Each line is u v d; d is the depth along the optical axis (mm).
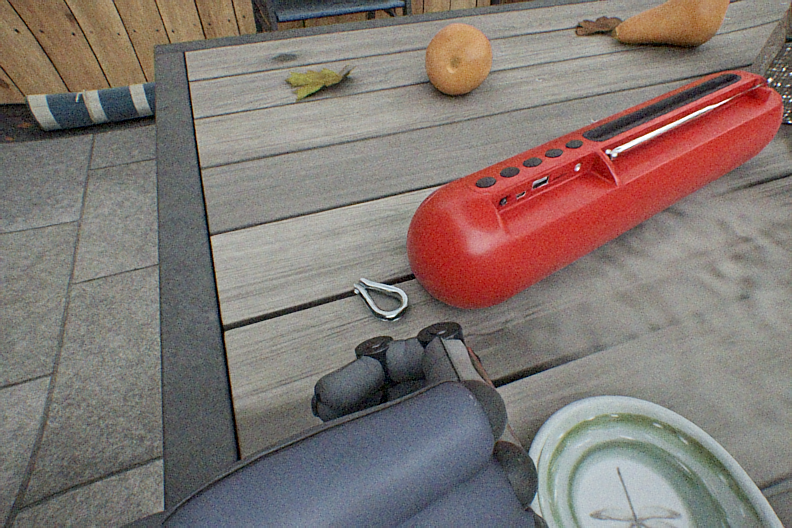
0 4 1779
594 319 296
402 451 91
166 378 263
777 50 448
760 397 258
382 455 89
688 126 338
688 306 303
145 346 1178
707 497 211
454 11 713
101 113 1889
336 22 2153
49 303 1274
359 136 452
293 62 573
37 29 1832
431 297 308
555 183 283
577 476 218
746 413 251
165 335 284
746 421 248
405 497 89
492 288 256
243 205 375
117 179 1684
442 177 405
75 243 1445
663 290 312
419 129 469
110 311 1257
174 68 558
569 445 225
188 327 289
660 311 301
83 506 919
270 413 250
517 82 539
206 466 229
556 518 203
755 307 303
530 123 473
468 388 108
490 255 247
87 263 1383
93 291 1306
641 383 264
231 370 268
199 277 318
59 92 1967
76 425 1032
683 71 565
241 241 344
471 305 269
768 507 197
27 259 1393
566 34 650
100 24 1869
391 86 530
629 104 503
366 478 86
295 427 244
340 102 500
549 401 255
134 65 1991
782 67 447
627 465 222
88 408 1059
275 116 477
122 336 1199
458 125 469
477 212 249
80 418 1043
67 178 1685
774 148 441
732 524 202
